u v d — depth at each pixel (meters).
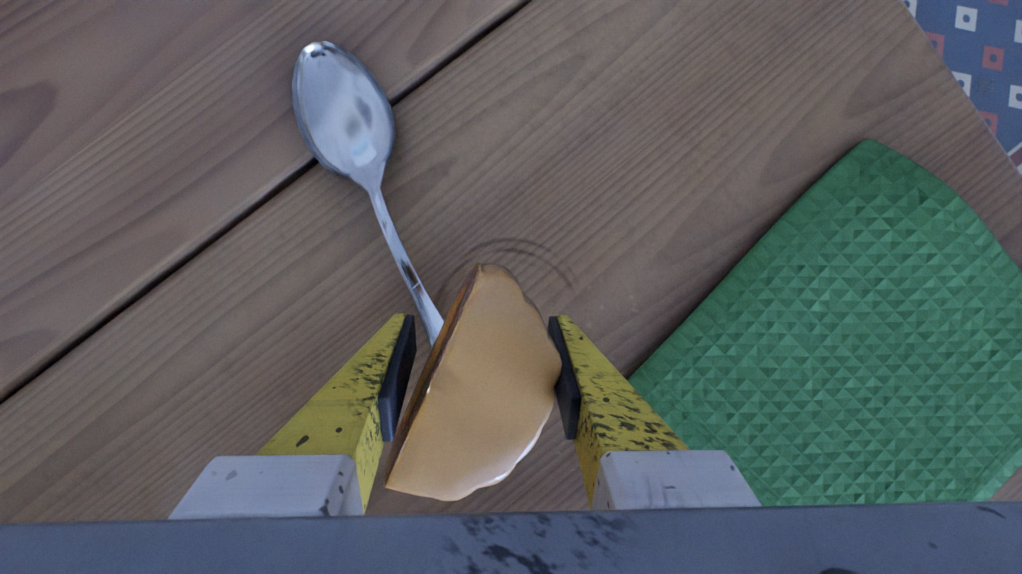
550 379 0.088
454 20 0.188
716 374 0.190
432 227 0.190
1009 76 0.987
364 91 0.183
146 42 0.181
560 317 0.108
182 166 0.183
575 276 0.194
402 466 0.085
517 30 0.189
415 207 0.189
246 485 0.055
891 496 0.197
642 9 0.192
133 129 0.182
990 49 0.982
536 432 0.089
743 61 0.195
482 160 0.190
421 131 0.188
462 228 0.190
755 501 0.057
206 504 0.053
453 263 0.190
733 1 0.194
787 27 0.196
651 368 0.190
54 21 0.179
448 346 0.084
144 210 0.183
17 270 0.181
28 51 0.179
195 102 0.183
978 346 0.195
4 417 0.182
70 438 0.184
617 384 0.082
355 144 0.185
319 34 0.185
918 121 0.200
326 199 0.187
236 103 0.184
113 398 0.184
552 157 0.192
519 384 0.087
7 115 0.179
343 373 0.082
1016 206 0.204
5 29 0.178
